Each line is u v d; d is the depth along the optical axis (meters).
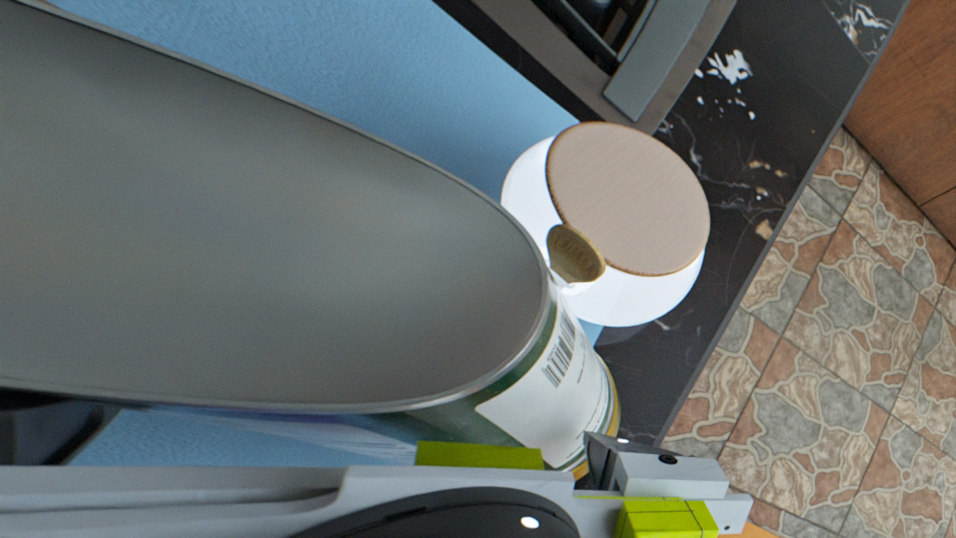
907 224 1.561
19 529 0.130
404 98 0.324
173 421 0.289
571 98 0.367
